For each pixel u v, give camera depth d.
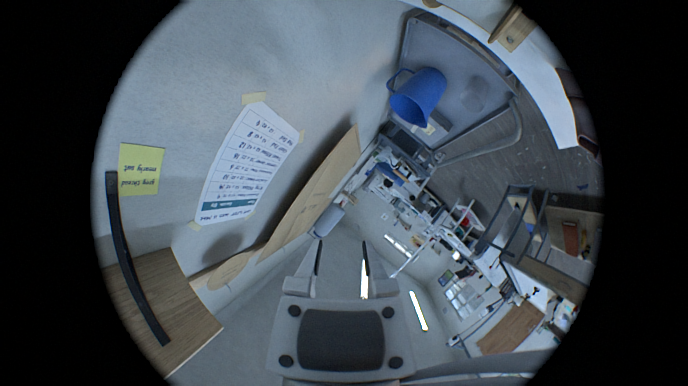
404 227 4.399
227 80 0.106
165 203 0.108
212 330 0.099
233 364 0.304
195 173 0.151
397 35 0.254
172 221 0.132
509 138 0.206
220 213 0.262
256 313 0.844
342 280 2.193
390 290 0.071
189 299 0.107
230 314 0.650
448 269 3.987
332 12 0.107
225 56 0.075
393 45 0.296
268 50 0.115
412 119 0.417
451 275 3.667
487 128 0.839
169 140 0.079
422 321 2.151
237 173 0.249
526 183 0.731
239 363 0.343
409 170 0.990
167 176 0.098
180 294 0.096
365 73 0.349
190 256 0.206
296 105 0.263
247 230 0.435
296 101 0.253
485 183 1.471
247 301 0.878
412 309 2.573
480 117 0.314
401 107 0.419
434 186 3.344
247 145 0.227
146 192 0.064
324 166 0.489
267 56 0.123
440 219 3.693
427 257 4.335
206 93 0.093
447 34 0.139
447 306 2.856
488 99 0.230
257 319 0.799
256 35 0.080
